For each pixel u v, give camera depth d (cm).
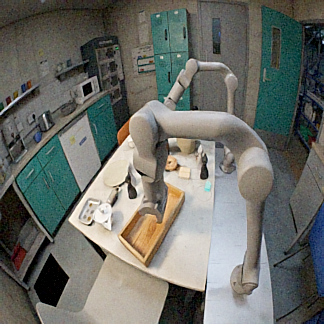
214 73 211.3
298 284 57.4
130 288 61.5
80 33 170.0
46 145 112.7
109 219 53.1
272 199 132.2
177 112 22.9
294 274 66.2
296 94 133.8
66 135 141.8
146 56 234.0
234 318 30.7
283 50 115.2
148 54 232.0
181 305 83.9
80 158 169.7
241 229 54.7
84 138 173.3
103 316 49.6
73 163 157.8
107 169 83.2
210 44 187.7
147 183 33.2
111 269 68.5
